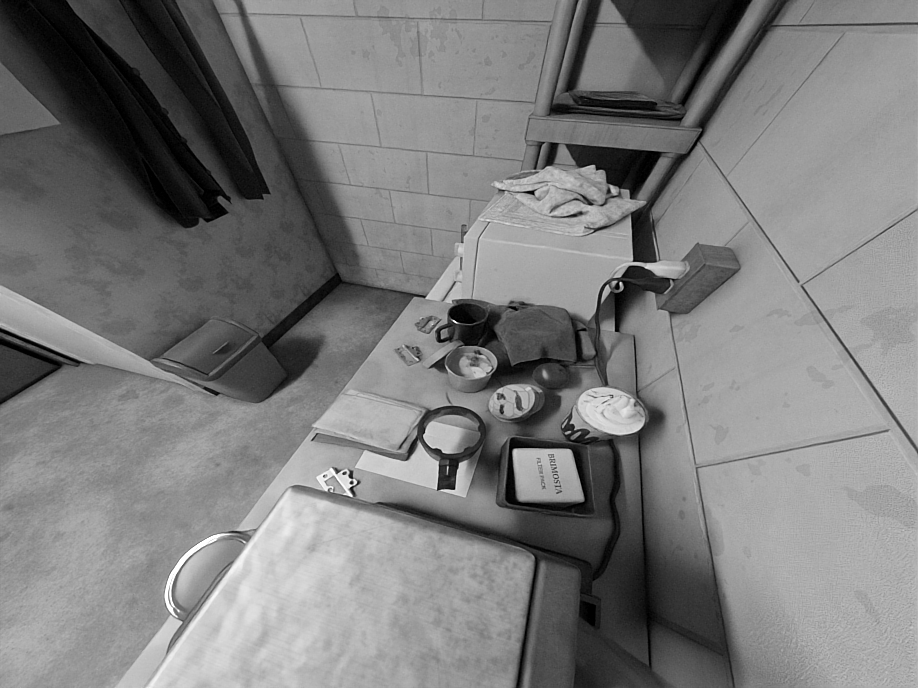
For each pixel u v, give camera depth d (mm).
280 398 1511
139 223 1012
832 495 225
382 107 1151
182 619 267
